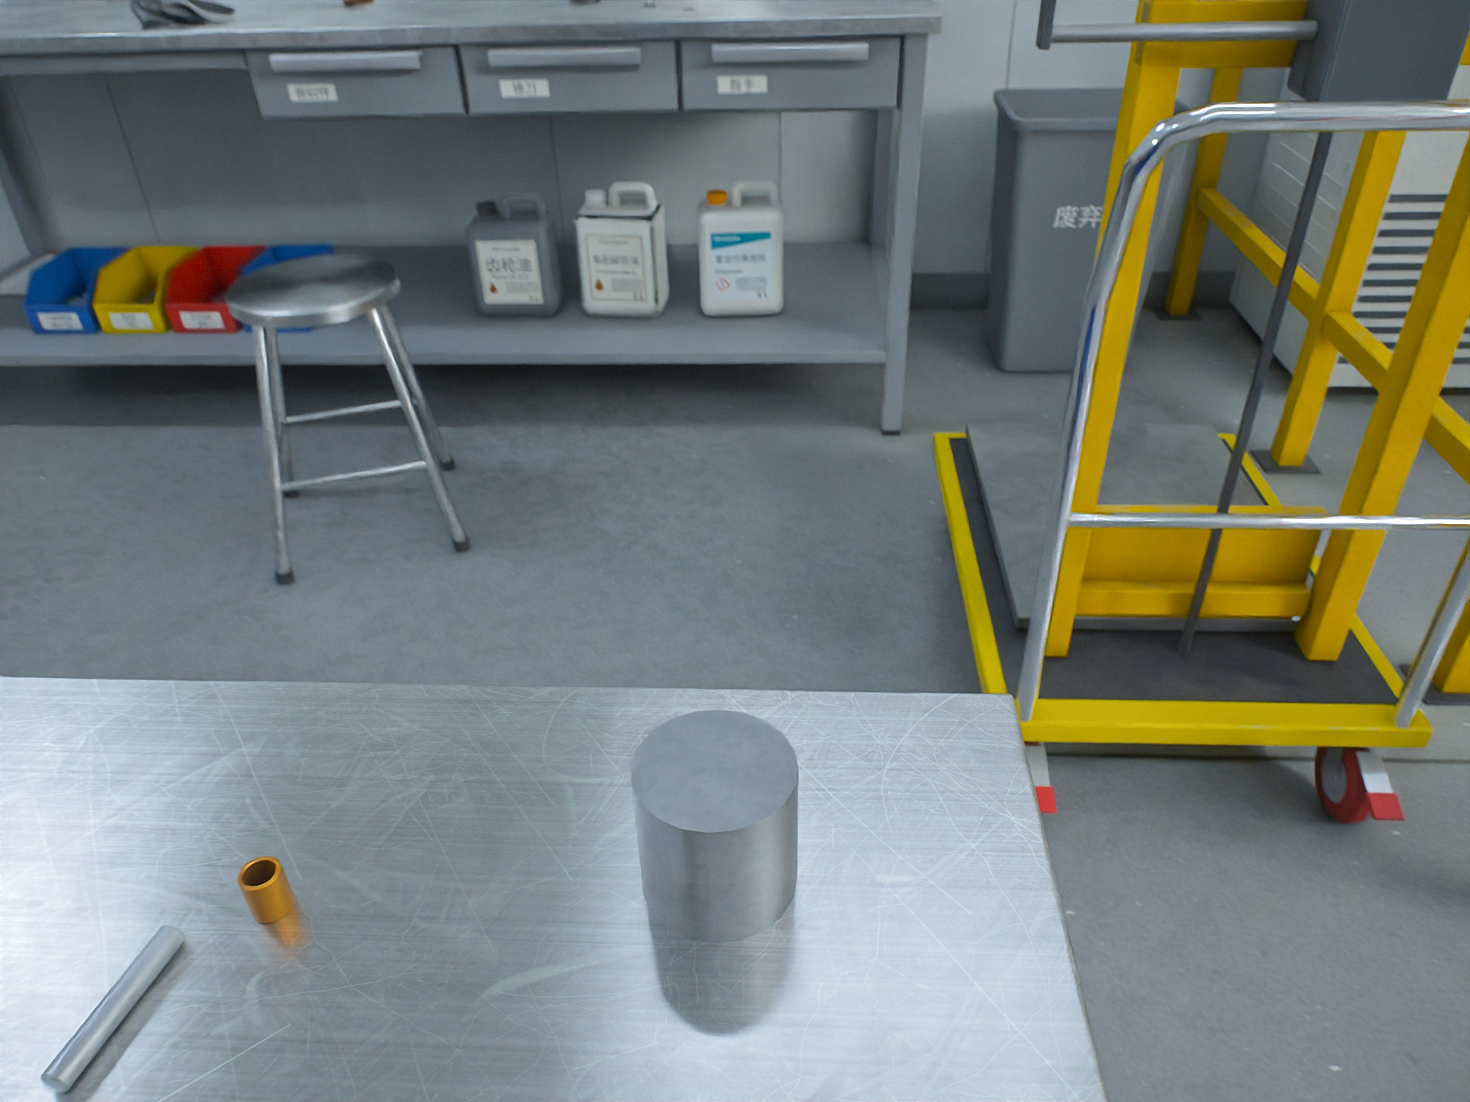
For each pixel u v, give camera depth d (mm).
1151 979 1283
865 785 454
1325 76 970
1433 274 1168
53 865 431
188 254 2564
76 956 395
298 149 2841
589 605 1919
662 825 365
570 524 2138
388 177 2871
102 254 2626
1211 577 1450
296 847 435
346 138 2818
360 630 1877
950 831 433
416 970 387
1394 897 1368
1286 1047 1209
